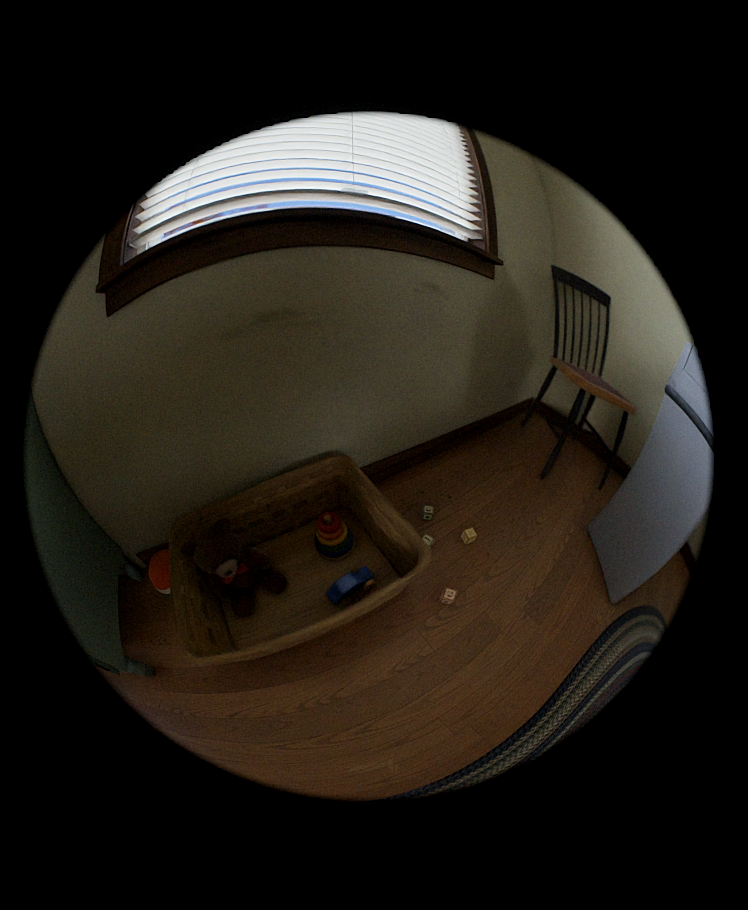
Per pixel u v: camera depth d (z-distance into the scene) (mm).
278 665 322
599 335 588
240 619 398
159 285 176
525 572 474
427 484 772
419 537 393
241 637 359
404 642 382
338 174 178
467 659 323
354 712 239
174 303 221
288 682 289
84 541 174
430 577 512
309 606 452
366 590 489
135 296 147
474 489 741
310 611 442
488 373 796
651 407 401
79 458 184
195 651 204
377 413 630
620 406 422
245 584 431
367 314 443
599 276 363
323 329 419
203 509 438
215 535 356
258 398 434
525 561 501
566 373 592
